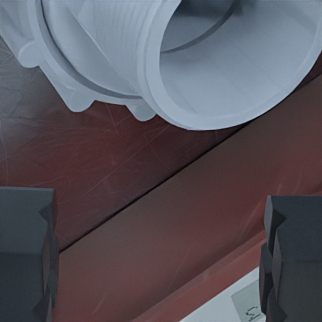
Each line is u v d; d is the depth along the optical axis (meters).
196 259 0.305
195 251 0.308
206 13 0.239
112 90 0.228
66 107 0.303
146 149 0.329
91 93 0.229
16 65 0.285
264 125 0.335
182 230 0.317
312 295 0.116
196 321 0.367
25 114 0.297
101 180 0.328
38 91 0.294
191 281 0.289
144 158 0.331
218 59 0.225
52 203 0.123
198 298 0.291
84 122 0.310
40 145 0.307
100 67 0.222
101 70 0.222
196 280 0.289
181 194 0.329
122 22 0.194
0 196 0.123
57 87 0.233
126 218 0.333
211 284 0.290
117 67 0.209
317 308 0.117
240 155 0.330
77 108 0.230
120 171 0.330
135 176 0.334
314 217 0.121
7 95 0.290
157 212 0.328
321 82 0.338
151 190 0.342
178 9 0.245
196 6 0.243
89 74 0.221
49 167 0.314
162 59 0.225
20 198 0.122
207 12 0.239
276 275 0.117
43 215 0.121
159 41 0.188
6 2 0.218
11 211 0.120
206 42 0.230
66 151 0.313
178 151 0.337
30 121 0.299
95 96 0.230
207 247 0.307
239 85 0.217
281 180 0.313
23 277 0.114
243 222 0.308
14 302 0.116
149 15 0.185
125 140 0.322
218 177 0.327
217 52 0.226
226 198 0.318
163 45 0.236
